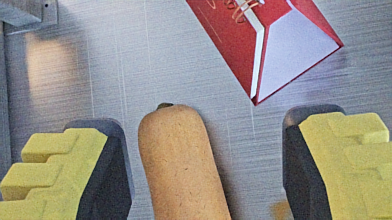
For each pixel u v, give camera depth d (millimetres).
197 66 427
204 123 421
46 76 461
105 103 444
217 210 372
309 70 404
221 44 369
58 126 453
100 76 448
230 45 342
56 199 103
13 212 99
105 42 449
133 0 446
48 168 110
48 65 461
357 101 393
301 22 407
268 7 260
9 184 107
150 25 440
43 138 120
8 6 417
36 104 460
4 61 465
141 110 435
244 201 407
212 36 384
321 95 400
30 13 444
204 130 395
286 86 407
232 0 274
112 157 116
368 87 392
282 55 408
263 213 403
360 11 399
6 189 107
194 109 424
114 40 447
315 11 349
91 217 101
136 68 440
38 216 98
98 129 122
